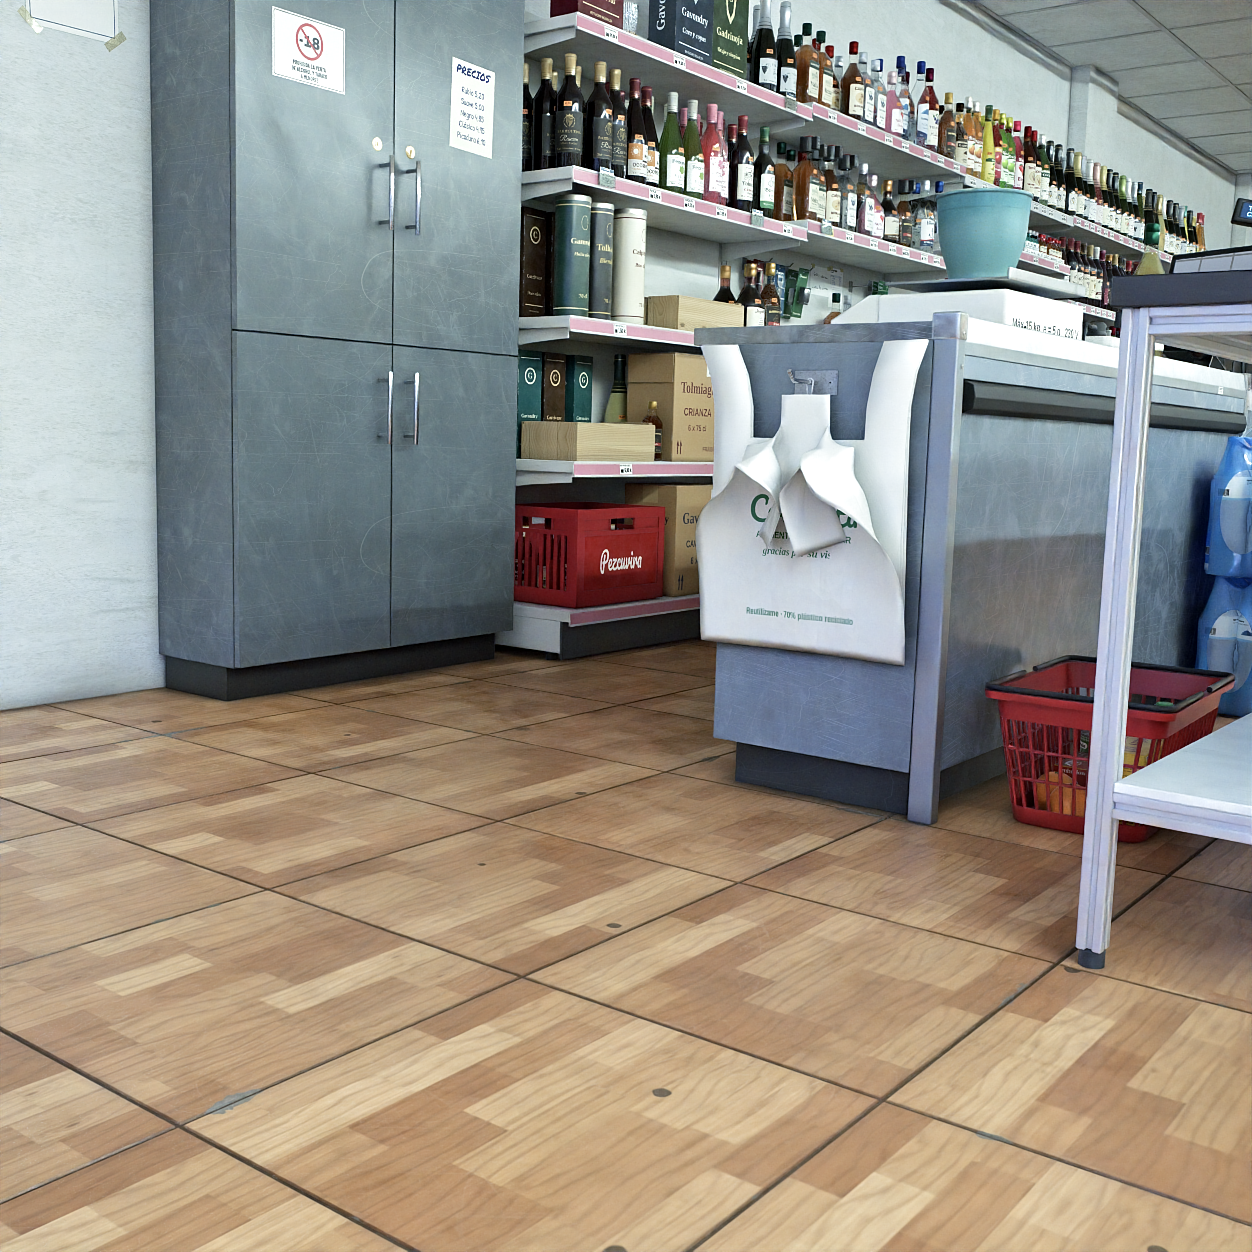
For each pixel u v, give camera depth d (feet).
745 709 7.954
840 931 5.695
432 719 9.674
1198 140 28.939
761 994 5.023
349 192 10.267
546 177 11.910
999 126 19.540
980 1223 3.575
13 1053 4.382
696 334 7.937
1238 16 20.673
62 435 9.703
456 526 11.520
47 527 9.683
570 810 7.424
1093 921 5.342
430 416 11.156
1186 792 5.118
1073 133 23.737
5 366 9.325
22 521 9.533
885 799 7.565
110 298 9.887
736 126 14.355
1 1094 4.112
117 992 4.876
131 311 10.030
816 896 6.128
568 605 12.384
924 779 7.304
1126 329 5.071
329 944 5.391
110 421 9.986
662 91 13.742
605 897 6.036
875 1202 3.662
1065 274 21.189
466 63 11.074
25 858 6.341
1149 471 9.771
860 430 7.356
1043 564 8.318
